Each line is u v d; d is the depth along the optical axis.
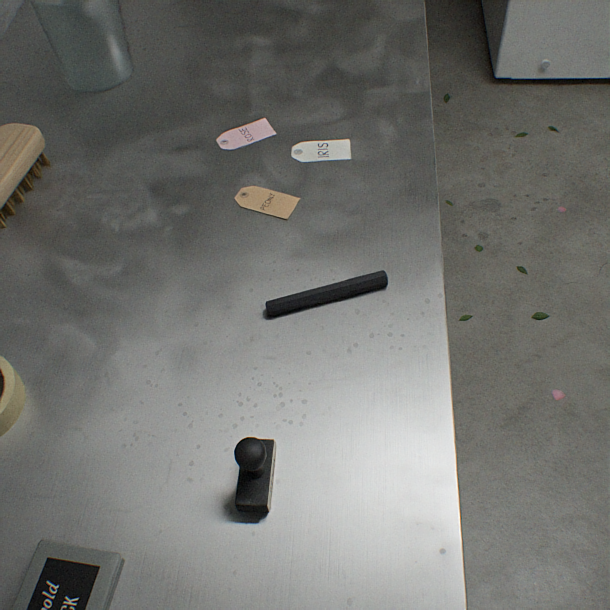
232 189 0.802
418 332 0.661
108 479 0.585
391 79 0.919
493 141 2.187
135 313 0.696
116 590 0.528
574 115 2.245
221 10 1.055
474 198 2.033
